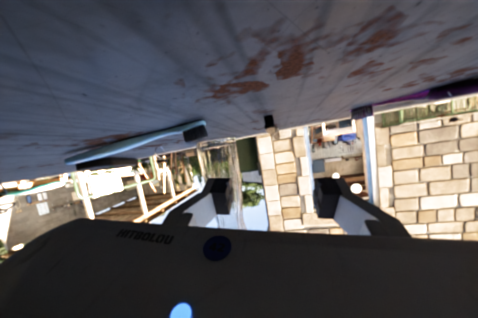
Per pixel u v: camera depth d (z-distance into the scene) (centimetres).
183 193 1032.8
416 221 278.3
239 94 10.1
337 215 9.1
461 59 9.7
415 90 16.8
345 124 653.0
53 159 21.8
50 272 5.8
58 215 815.0
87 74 5.4
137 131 15.0
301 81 9.5
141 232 6.8
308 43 5.9
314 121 30.6
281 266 5.1
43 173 40.5
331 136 450.0
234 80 8.0
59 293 5.2
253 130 29.4
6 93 5.6
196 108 11.4
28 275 5.8
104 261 5.9
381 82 12.1
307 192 315.9
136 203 1112.4
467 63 10.6
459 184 253.9
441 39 6.9
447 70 11.5
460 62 10.2
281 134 313.5
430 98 17.3
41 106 7.0
